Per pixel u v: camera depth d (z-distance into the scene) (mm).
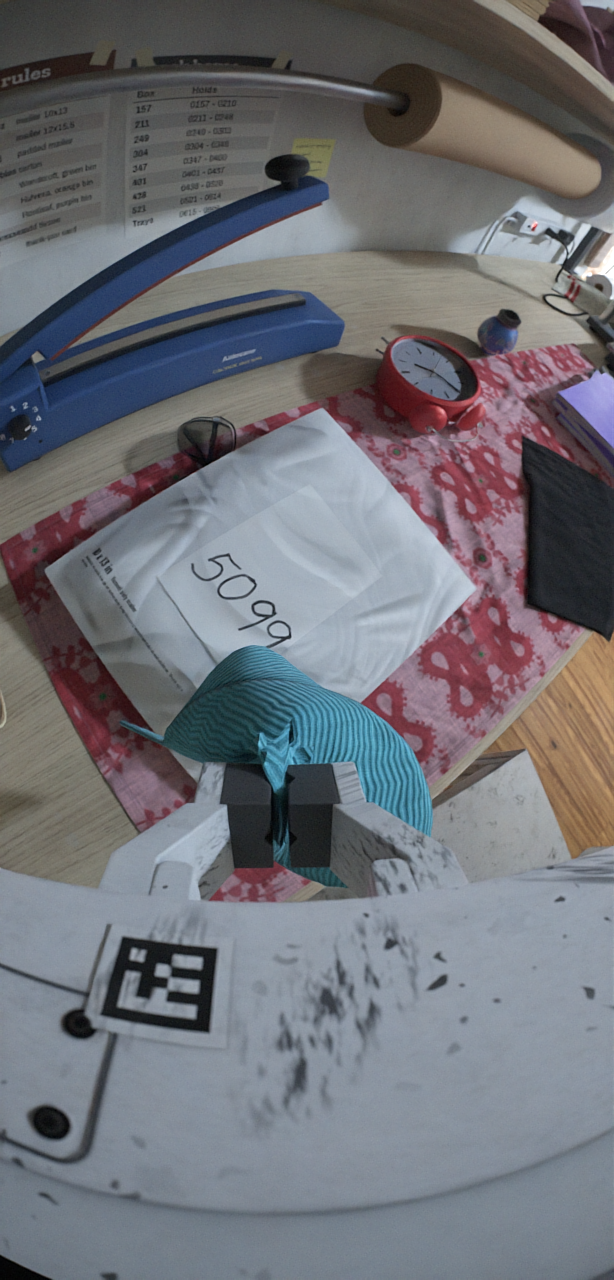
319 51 255
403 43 264
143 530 328
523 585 471
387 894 54
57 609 330
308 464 388
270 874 305
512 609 455
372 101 256
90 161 283
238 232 305
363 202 582
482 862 516
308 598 352
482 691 411
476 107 263
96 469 385
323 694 111
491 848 526
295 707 99
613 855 50
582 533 527
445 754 379
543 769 1367
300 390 488
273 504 366
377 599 375
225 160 387
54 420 339
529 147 336
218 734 101
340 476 396
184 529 335
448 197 644
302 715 98
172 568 323
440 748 380
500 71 336
